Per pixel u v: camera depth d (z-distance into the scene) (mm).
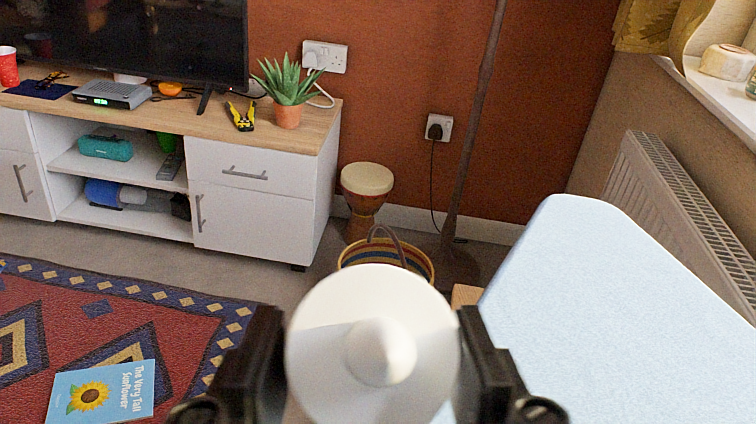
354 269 134
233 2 1472
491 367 115
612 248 548
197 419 104
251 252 1720
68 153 1751
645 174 1061
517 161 1873
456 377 131
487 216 2014
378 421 126
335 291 132
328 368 127
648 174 1048
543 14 1595
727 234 851
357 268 134
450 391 130
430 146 1885
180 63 1592
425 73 1743
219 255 1813
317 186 1601
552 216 588
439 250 1832
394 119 1847
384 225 1562
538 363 404
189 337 1490
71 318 1498
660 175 1009
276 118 1562
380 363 105
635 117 1395
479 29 1644
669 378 405
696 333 452
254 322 134
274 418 129
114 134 1876
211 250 1831
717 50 1080
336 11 1671
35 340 1419
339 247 1927
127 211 1836
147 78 1776
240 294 1666
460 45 1679
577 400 378
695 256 835
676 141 1155
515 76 1709
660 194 985
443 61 1714
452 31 1658
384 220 2069
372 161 1950
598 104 1700
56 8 1547
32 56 1644
